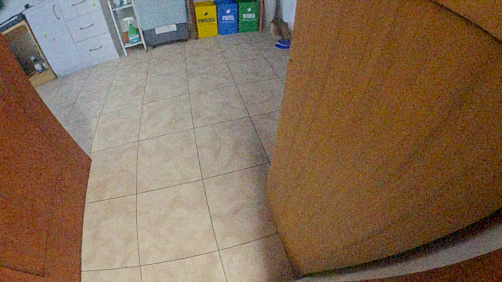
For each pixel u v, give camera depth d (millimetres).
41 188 498
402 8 123
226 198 847
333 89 251
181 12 1565
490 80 74
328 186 315
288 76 376
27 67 1507
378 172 200
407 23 124
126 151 983
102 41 1488
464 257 84
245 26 1992
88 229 684
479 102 85
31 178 458
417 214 150
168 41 1905
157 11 1480
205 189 870
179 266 645
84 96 1305
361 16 169
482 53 75
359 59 192
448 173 117
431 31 107
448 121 112
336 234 312
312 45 270
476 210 92
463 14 74
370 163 211
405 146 158
